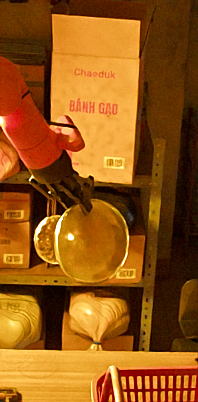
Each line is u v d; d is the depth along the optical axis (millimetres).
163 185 3840
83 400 1444
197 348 2968
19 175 2824
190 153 4322
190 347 2969
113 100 2657
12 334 2892
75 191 1427
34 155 1322
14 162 2713
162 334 3507
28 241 2955
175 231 4536
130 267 2908
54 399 1442
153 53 3601
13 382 1483
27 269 2996
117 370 989
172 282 3981
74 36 2565
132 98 2649
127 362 1569
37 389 1467
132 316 3197
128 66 2611
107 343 3063
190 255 4291
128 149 2714
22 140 1296
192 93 4251
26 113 1283
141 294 3842
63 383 1490
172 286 3940
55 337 3284
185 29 3571
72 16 2517
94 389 1135
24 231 2938
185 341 3012
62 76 2640
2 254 2963
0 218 2905
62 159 1359
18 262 2983
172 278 4022
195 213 4509
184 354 1610
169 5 3527
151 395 1202
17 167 2753
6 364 1537
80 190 1445
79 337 3048
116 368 994
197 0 4072
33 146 1309
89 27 2538
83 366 1547
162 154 2826
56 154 1343
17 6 3484
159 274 4010
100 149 2721
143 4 2847
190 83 4230
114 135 2699
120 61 2607
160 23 3554
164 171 3814
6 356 1563
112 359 1576
